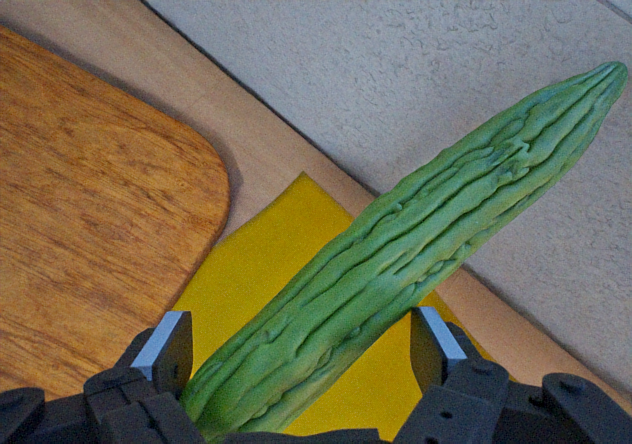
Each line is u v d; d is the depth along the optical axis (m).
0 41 0.417
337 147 0.446
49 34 0.452
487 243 0.400
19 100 0.403
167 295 0.370
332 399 0.387
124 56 0.456
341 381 0.393
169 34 0.469
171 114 0.444
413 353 0.170
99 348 0.352
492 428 0.112
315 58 0.369
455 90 0.299
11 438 0.107
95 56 0.451
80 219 0.379
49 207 0.379
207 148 0.414
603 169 0.273
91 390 0.120
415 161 0.380
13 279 0.359
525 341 0.425
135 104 0.417
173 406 0.104
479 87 0.285
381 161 0.414
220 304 0.398
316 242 0.425
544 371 0.419
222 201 0.401
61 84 0.413
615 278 0.333
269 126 0.455
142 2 0.497
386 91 0.342
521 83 0.265
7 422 0.110
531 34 0.242
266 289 0.406
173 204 0.394
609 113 0.246
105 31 0.460
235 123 0.451
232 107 0.455
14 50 0.416
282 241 0.421
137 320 0.362
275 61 0.410
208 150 0.414
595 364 0.432
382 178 0.434
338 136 0.431
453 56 0.281
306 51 0.371
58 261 0.367
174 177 0.401
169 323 0.155
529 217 0.341
